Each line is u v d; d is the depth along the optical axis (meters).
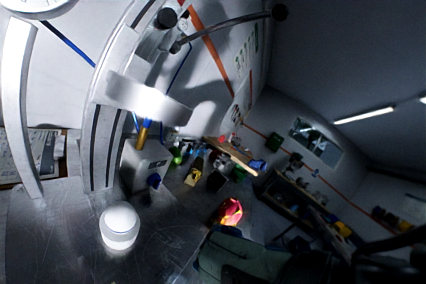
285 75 1.795
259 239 1.134
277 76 2.019
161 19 0.059
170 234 0.162
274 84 2.401
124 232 0.088
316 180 2.028
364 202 0.898
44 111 0.126
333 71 0.824
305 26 0.618
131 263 0.085
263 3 0.462
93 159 0.119
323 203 1.574
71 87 0.169
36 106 0.102
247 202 0.430
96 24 0.124
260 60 1.247
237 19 0.087
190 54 0.441
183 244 0.154
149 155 0.196
